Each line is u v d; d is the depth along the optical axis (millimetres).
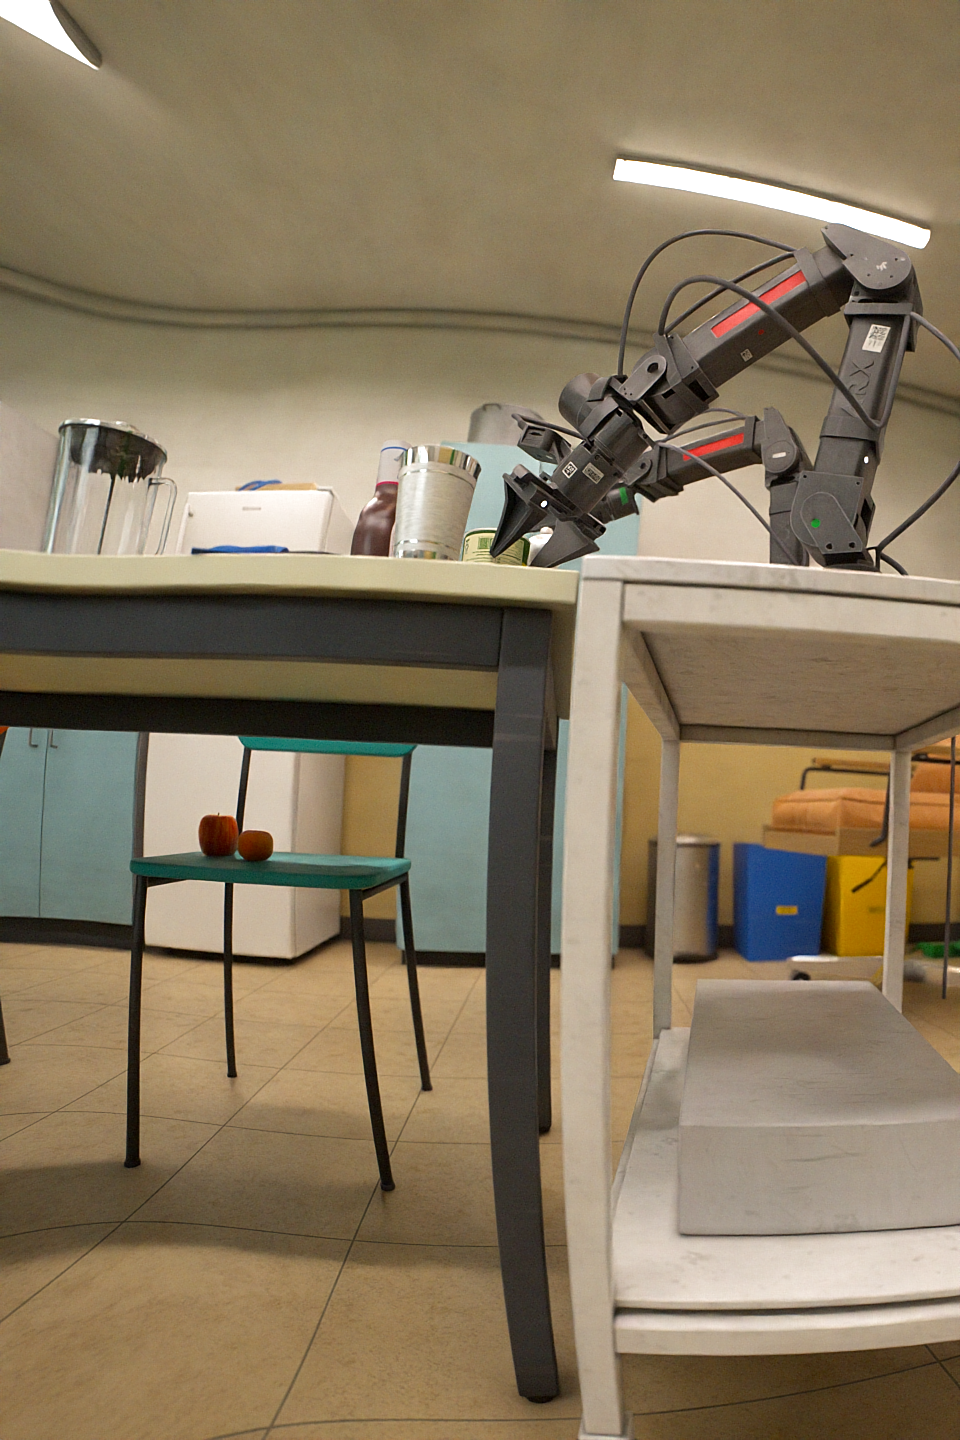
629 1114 1313
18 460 2059
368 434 2732
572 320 2976
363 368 2712
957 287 2711
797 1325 457
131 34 1502
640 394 684
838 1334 457
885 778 3467
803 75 1650
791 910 2949
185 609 474
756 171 2097
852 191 2190
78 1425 438
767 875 2915
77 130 1713
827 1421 558
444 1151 1064
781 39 1517
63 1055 1055
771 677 769
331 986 1975
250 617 495
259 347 2531
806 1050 760
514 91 1639
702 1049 747
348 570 503
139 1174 750
